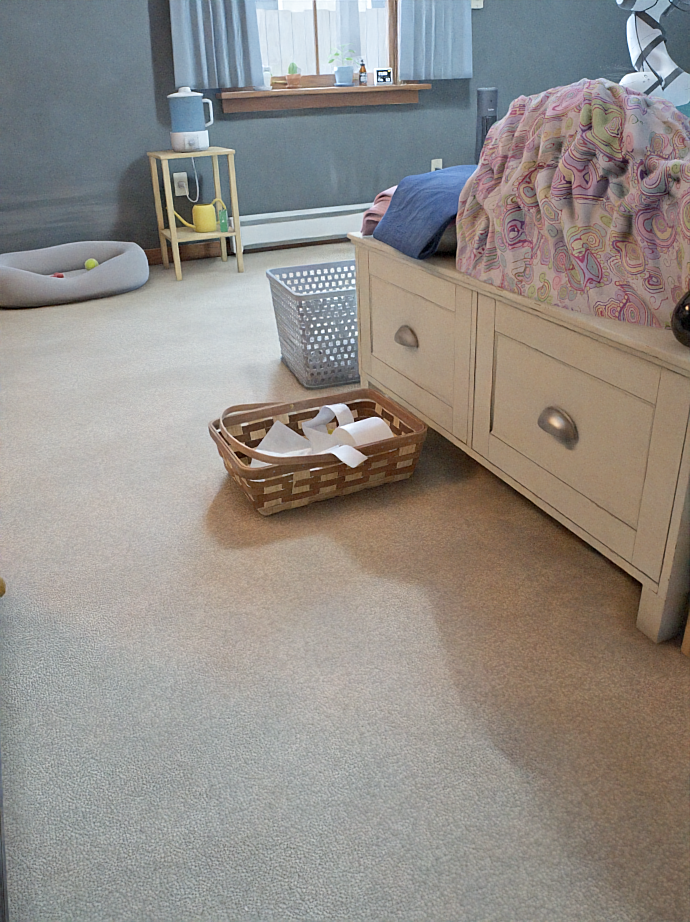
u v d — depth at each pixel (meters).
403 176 4.432
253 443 1.846
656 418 1.116
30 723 1.117
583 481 1.316
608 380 1.197
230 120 3.936
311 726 1.096
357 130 4.218
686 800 0.950
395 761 1.032
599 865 0.876
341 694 1.152
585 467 1.303
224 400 2.255
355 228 4.359
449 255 1.678
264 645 1.260
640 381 1.131
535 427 1.416
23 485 1.814
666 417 1.097
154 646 1.268
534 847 0.903
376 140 4.283
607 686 1.141
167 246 4.069
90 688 1.181
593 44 4.563
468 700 1.129
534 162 1.297
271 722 1.105
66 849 0.923
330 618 1.318
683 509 1.104
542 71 4.505
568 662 1.193
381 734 1.077
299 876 0.882
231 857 0.908
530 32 4.377
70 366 2.600
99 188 3.821
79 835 0.941
